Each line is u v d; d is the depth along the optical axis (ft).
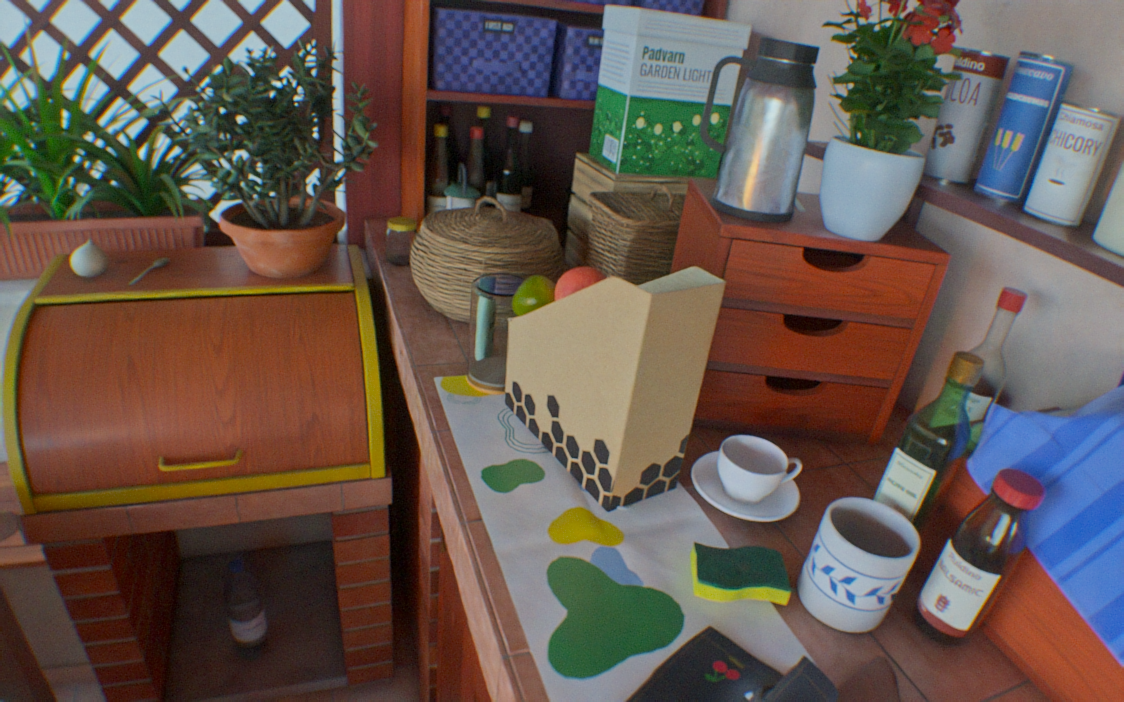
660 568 2.592
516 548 2.599
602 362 2.659
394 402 5.813
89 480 3.814
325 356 4.267
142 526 4.043
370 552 4.847
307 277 4.685
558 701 2.041
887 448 3.548
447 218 4.319
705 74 4.461
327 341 4.307
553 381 3.016
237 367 4.074
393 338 4.442
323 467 4.323
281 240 4.327
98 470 3.811
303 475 4.269
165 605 5.484
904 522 2.408
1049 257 3.064
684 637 2.310
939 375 3.741
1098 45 2.704
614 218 4.098
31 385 3.659
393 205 6.011
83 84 4.437
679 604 2.441
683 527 2.810
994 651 2.362
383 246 5.393
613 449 2.717
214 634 5.644
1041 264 3.107
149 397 3.873
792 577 2.627
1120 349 2.771
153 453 3.900
